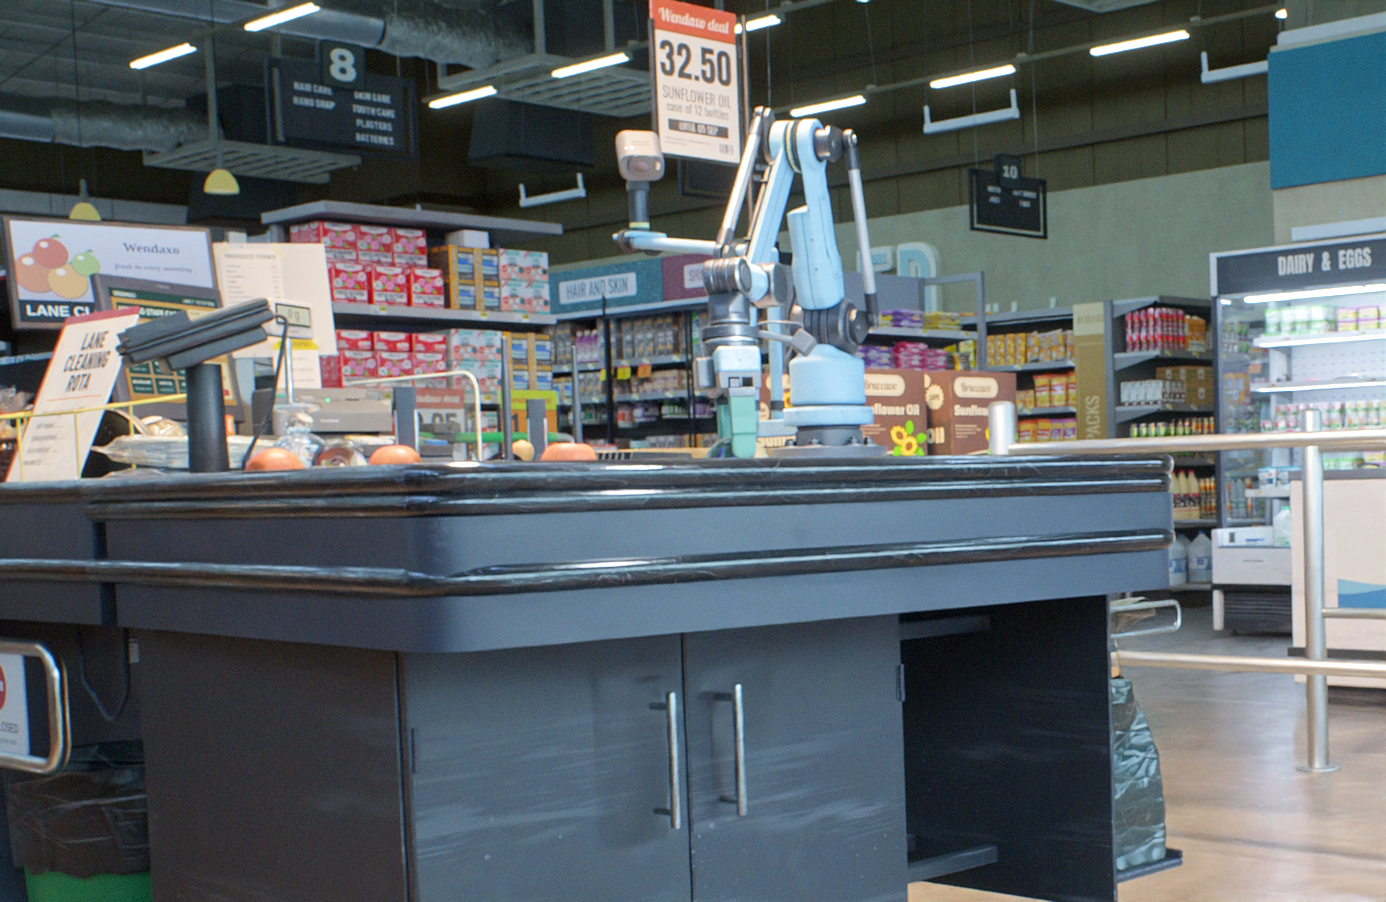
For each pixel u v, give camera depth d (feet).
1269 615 32.560
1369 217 33.799
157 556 7.479
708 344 7.638
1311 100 34.263
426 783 6.810
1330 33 34.082
